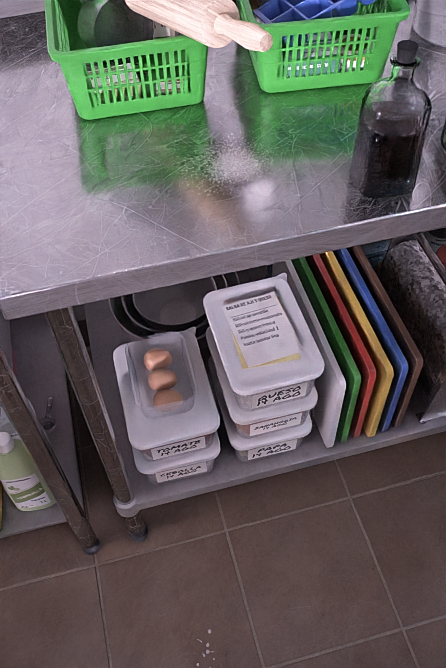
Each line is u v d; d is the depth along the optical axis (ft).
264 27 2.855
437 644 4.336
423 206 2.656
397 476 5.093
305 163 2.852
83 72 2.879
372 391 4.234
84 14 3.217
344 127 3.005
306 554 4.744
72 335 2.886
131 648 4.391
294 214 2.652
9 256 2.562
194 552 4.781
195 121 3.074
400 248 4.625
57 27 3.064
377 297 4.339
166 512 4.979
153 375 3.959
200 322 4.844
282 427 4.159
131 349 4.282
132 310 5.028
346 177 2.784
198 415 3.956
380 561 4.691
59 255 2.555
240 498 5.028
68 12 3.504
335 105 3.116
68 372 3.108
